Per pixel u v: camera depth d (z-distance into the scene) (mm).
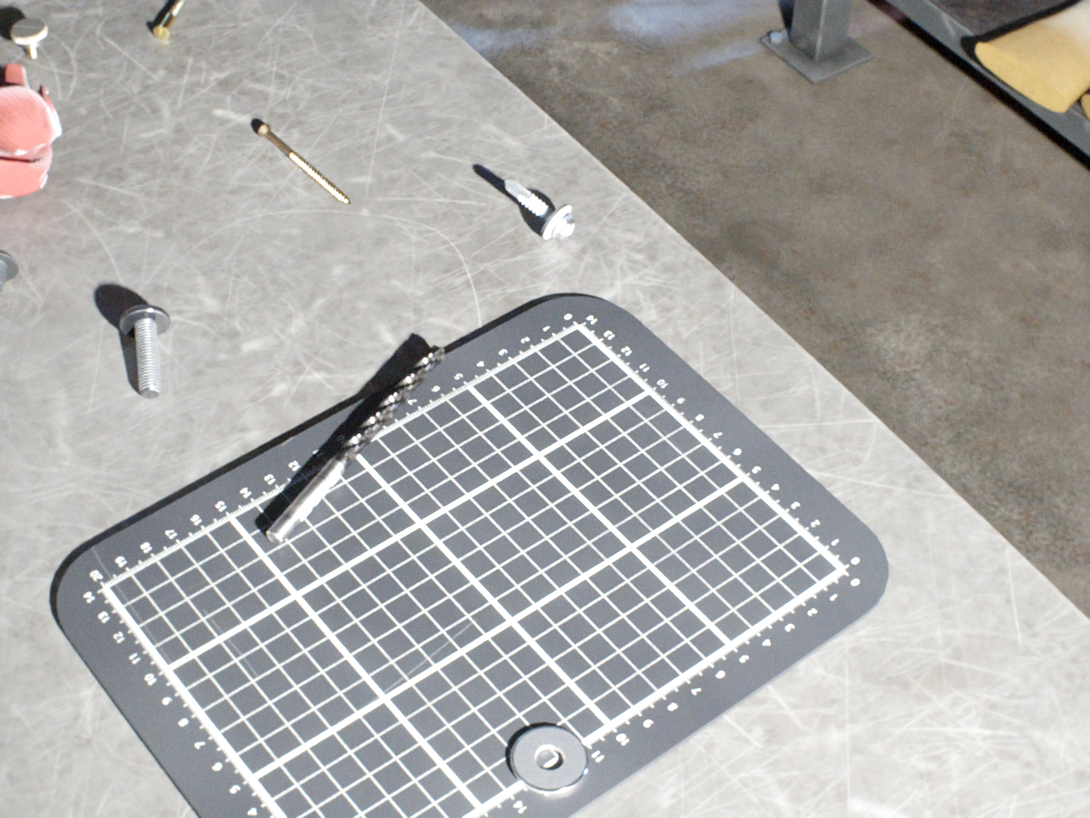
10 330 693
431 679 592
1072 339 1932
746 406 677
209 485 642
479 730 580
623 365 684
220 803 560
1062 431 1846
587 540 631
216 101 784
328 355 688
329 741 576
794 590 619
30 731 578
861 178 2089
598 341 692
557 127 777
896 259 2003
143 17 824
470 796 565
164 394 674
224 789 563
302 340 693
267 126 766
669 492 645
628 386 677
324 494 637
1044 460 1820
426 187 750
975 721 590
